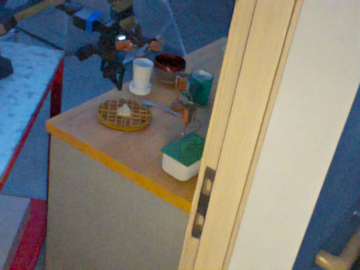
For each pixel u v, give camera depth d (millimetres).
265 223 1170
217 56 2333
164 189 1542
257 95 1058
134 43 1507
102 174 1673
